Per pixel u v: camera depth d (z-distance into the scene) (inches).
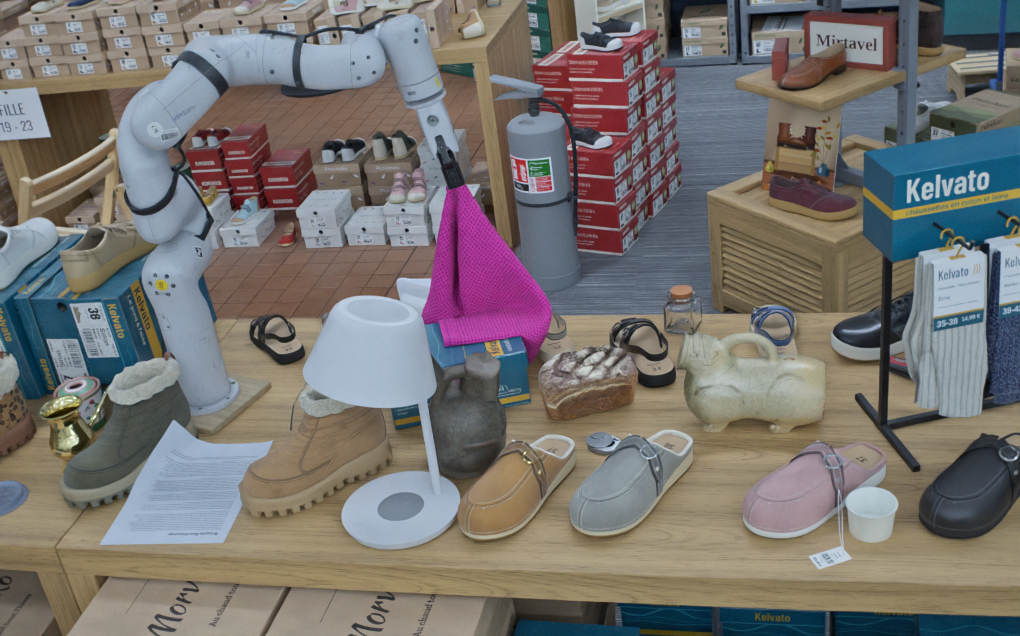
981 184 66.02
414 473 76.43
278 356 92.50
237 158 205.45
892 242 66.81
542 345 88.62
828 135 143.59
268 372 91.94
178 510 77.06
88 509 78.43
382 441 78.01
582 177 172.51
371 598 71.32
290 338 92.14
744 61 249.62
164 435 81.08
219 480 79.57
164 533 75.00
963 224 67.01
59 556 75.44
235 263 191.42
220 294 181.48
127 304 87.86
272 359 93.72
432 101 79.38
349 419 75.34
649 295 163.64
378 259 185.47
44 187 145.54
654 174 183.83
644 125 178.55
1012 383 68.41
